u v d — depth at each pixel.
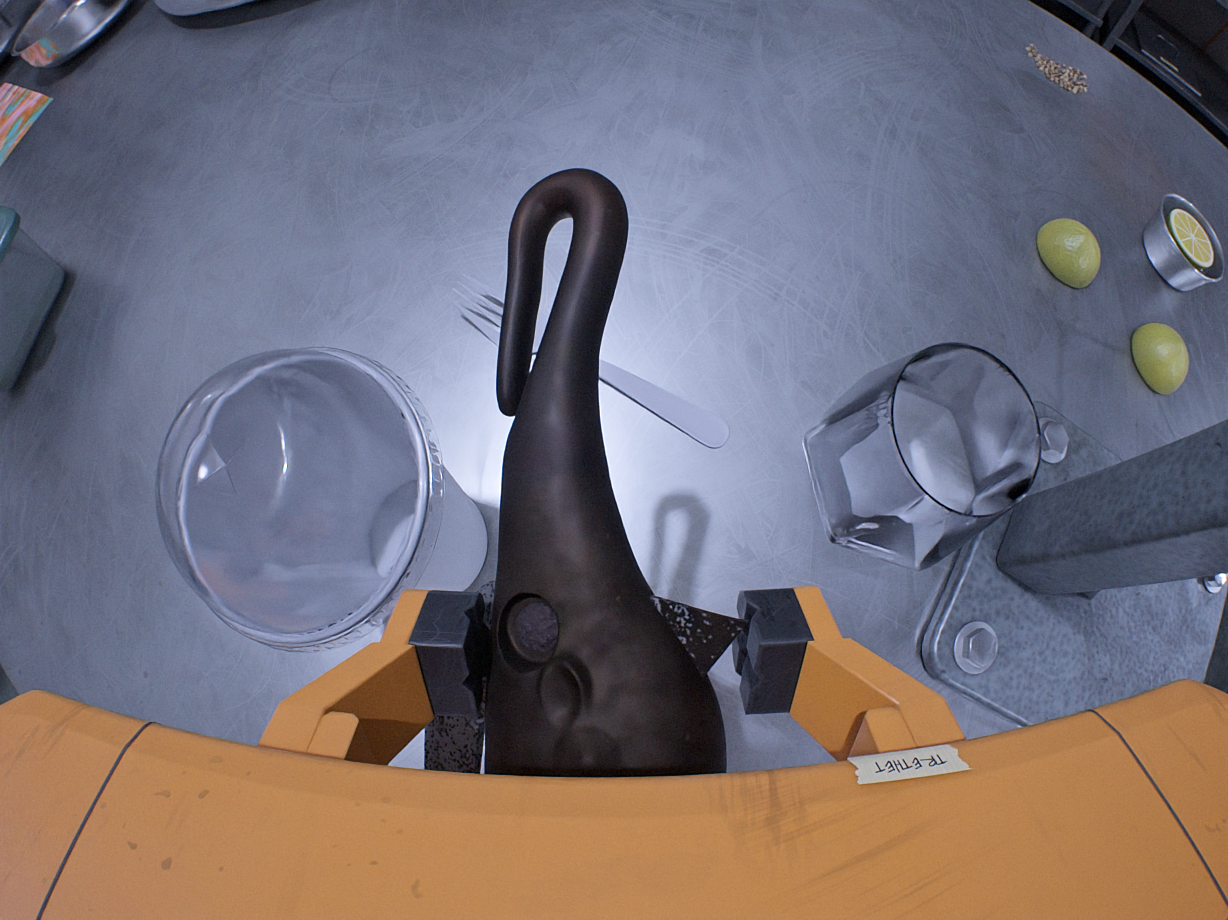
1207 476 0.132
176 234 0.357
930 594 0.276
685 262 0.327
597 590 0.099
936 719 0.072
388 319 0.326
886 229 0.329
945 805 0.052
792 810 0.054
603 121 0.357
